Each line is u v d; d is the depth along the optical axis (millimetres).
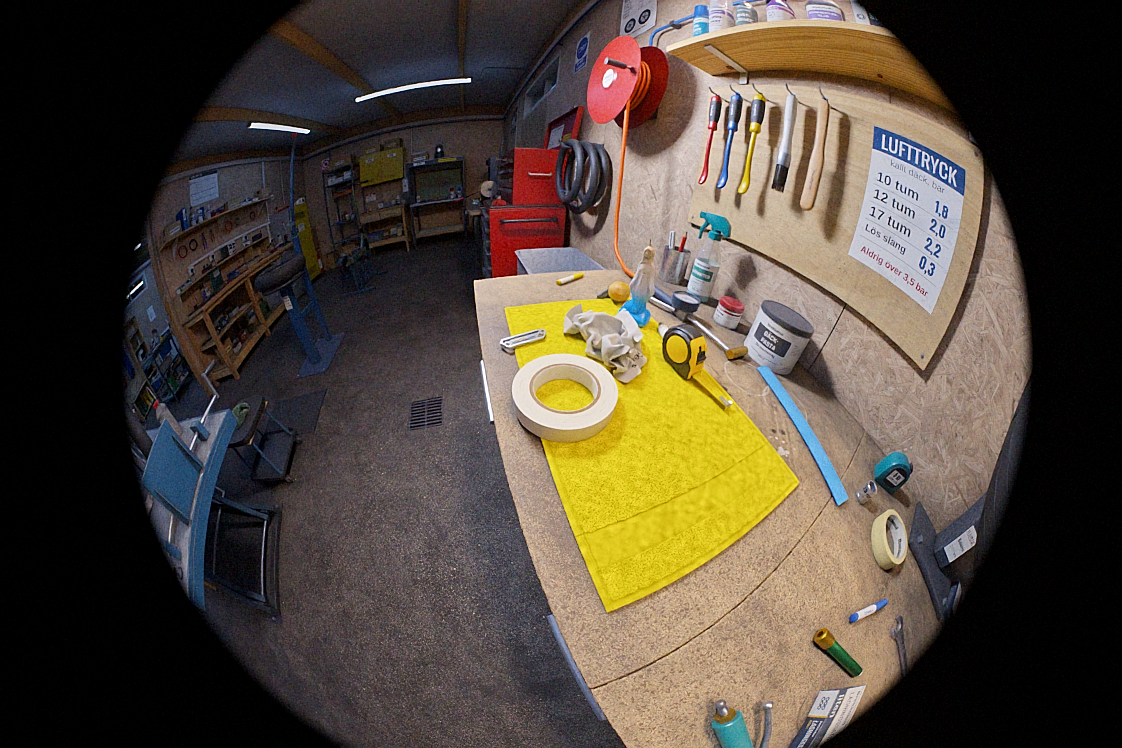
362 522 757
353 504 805
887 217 177
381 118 2339
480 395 1464
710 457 267
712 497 227
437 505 925
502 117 3269
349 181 2800
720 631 118
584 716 285
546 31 972
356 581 539
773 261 475
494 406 310
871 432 285
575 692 379
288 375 1302
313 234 2860
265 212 1463
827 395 374
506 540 862
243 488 518
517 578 743
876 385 278
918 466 158
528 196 1301
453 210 4160
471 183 3960
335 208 2968
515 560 801
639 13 371
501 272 1515
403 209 3323
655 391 348
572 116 1157
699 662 97
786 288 461
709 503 222
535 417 266
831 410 340
